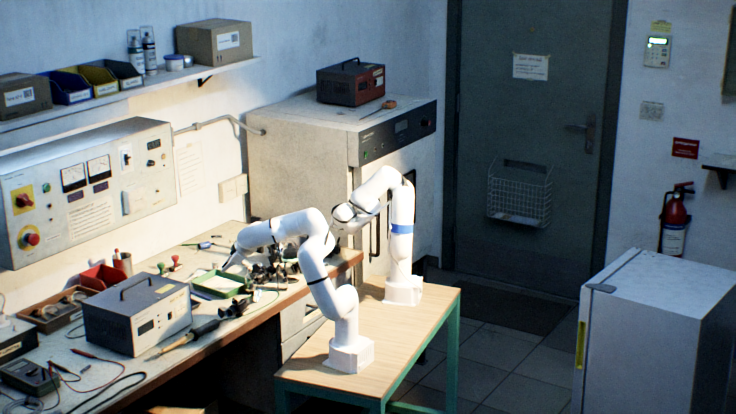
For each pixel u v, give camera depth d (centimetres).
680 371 333.4
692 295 340.7
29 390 273.4
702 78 456.6
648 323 335.7
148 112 357.1
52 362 290.3
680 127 469.6
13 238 294.4
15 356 295.1
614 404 354.3
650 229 494.6
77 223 315.2
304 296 346.2
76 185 310.6
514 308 521.9
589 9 476.4
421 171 420.7
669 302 335.5
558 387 444.7
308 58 437.2
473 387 445.1
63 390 277.4
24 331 296.5
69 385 280.0
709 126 461.7
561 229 522.9
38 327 310.5
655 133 477.5
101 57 332.7
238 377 357.3
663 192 484.6
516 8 497.6
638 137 482.9
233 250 320.5
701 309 330.1
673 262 368.7
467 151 540.3
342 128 374.8
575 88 493.3
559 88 498.1
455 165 547.1
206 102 383.6
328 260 366.6
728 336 358.6
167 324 304.9
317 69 444.9
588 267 521.0
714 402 363.1
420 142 414.8
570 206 515.6
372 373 315.0
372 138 379.6
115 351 299.3
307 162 388.6
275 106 409.2
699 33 450.9
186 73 341.2
